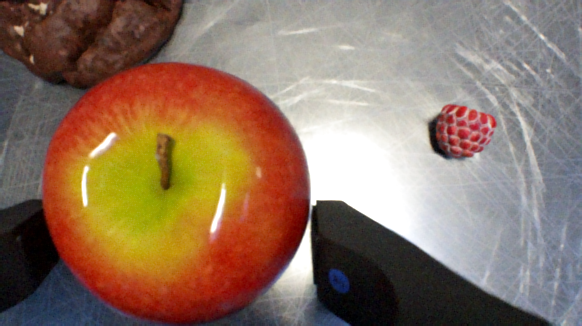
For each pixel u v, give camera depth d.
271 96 0.166
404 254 0.084
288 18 0.170
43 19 0.153
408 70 0.163
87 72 0.161
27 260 0.101
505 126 0.157
